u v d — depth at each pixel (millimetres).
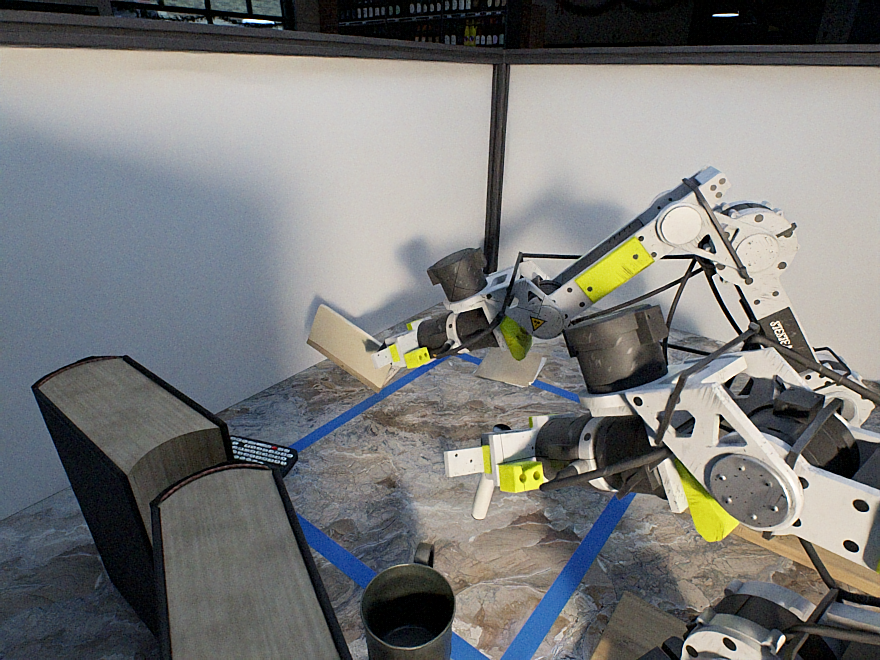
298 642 258
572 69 1118
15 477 650
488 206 1337
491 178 1306
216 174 749
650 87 1037
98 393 458
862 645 298
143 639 516
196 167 723
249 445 772
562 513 675
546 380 973
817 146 907
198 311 788
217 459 430
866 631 306
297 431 826
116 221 661
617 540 636
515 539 637
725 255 556
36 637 515
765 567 601
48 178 590
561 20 10179
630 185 1129
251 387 909
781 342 585
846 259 938
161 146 678
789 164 941
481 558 611
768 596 342
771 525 268
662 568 600
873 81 832
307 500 692
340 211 957
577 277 609
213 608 274
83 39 555
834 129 884
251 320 870
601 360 350
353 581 581
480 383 962
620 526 656
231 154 758
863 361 976
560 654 508
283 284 901
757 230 538
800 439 263
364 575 588
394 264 1121
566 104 1153
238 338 859
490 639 522
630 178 1124
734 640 317
